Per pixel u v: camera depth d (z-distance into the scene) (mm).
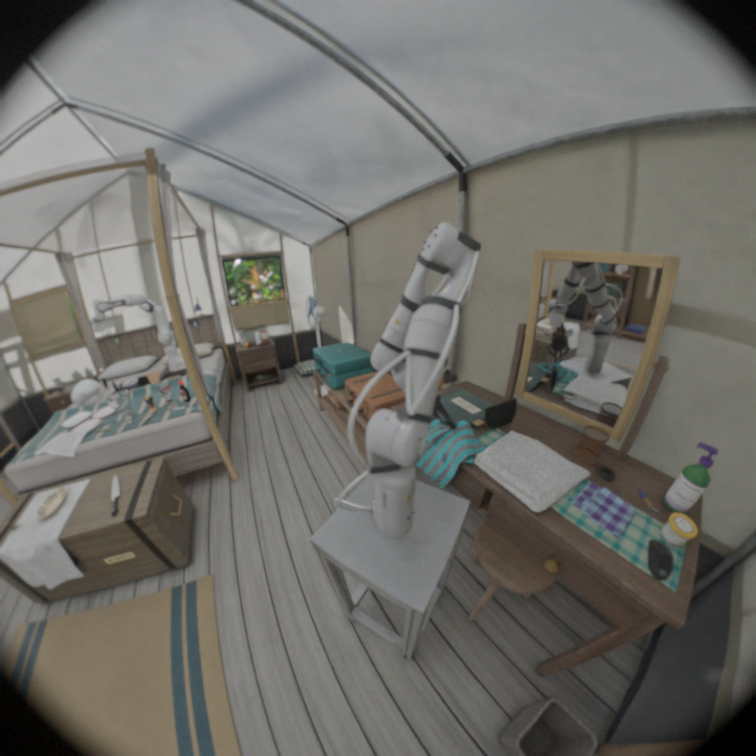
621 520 427
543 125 565
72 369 1940
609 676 456
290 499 1404
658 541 352
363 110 765
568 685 479
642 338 512
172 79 592
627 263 484
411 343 433
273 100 758
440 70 504
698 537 330
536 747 328
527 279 866
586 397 703
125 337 2177
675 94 246
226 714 423
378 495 483
